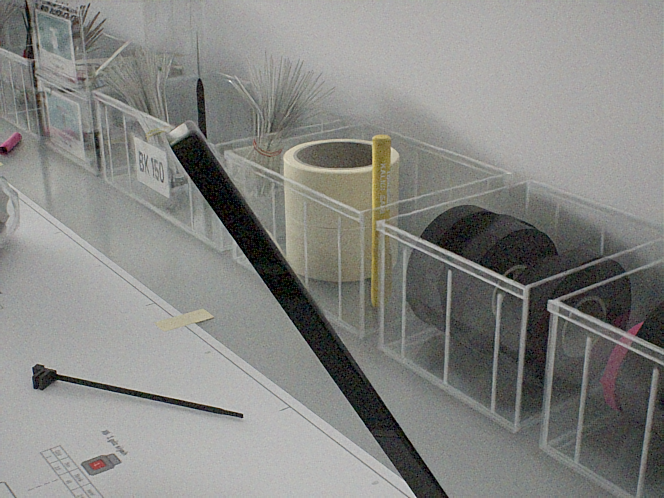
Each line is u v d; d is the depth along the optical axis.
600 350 0.666
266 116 0.942
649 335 0.576
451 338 0.750
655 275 0.727
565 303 0.626
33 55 1.395
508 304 0.647
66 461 0.605
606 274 0.643
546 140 0.784
